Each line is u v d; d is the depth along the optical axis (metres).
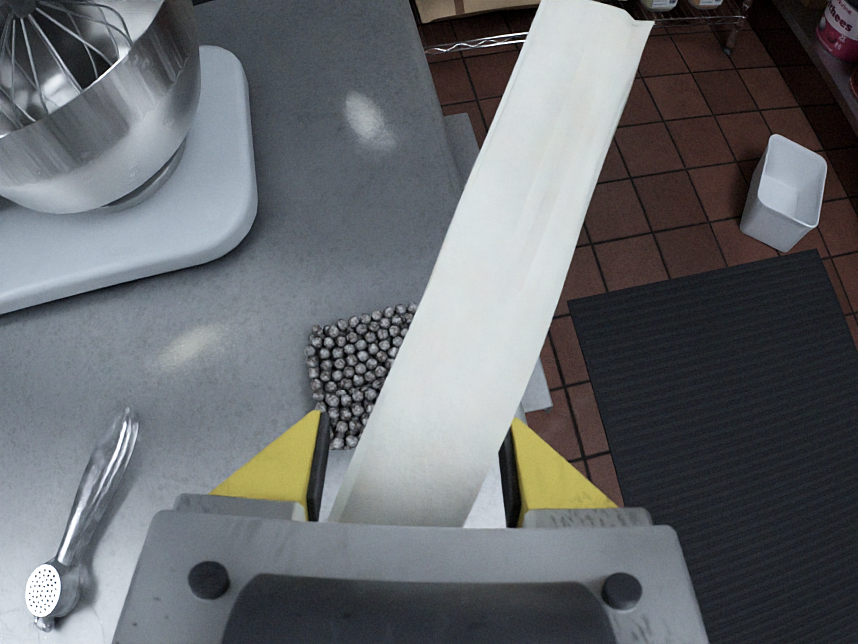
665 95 1.687
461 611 0.069
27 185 0.384
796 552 1.238
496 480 0.458
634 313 1.454
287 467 0.134
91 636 0.422
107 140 0.384
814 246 1.506
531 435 0.148
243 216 0.508
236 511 0.118
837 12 1.366
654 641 0.083
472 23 1.802
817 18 1.524
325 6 0.633
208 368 0.496
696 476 1.316
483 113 1.677
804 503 1.276
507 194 0.143
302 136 0.571
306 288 0.517
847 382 1.368
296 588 0.073
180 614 0.083
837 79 1.438
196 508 0.118
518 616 0.068
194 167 0.522
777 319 1.435
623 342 1.432
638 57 0.143
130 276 0.506
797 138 1.629
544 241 0.140
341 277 0.519
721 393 1.379
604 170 1.600
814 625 1.174
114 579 0.438
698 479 1.312
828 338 1.410
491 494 0.454
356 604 0.070
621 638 0.083
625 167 1.605
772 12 1.820
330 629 0.065
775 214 1.389
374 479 0.137
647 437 1.353
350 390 0.467
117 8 0.492
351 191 0.548
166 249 0.495
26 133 0.341
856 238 1.510
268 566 0.091
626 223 1.544
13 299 0.493
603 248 1.522
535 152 0.143
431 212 0.537
